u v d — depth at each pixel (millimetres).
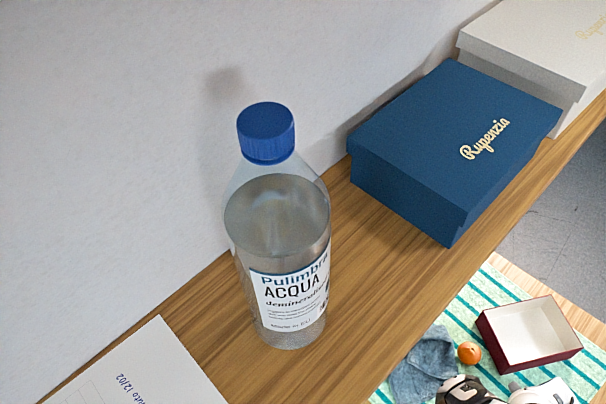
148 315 467
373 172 518
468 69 574
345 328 447
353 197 552
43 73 259
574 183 2637
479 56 605
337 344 438
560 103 560
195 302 474
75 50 266
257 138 246
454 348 1164
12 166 276
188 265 475
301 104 463
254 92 401
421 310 455
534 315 1204
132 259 405
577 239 2395
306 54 424
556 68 543
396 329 444
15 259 315
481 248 497
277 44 388
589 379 1096
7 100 253
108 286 402
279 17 372
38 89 262
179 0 297
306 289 343
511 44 579
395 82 588
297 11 383
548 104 524
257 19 356
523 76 572
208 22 324
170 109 343
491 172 463
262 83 402
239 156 436
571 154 578
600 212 2497
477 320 1186
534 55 561
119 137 323
